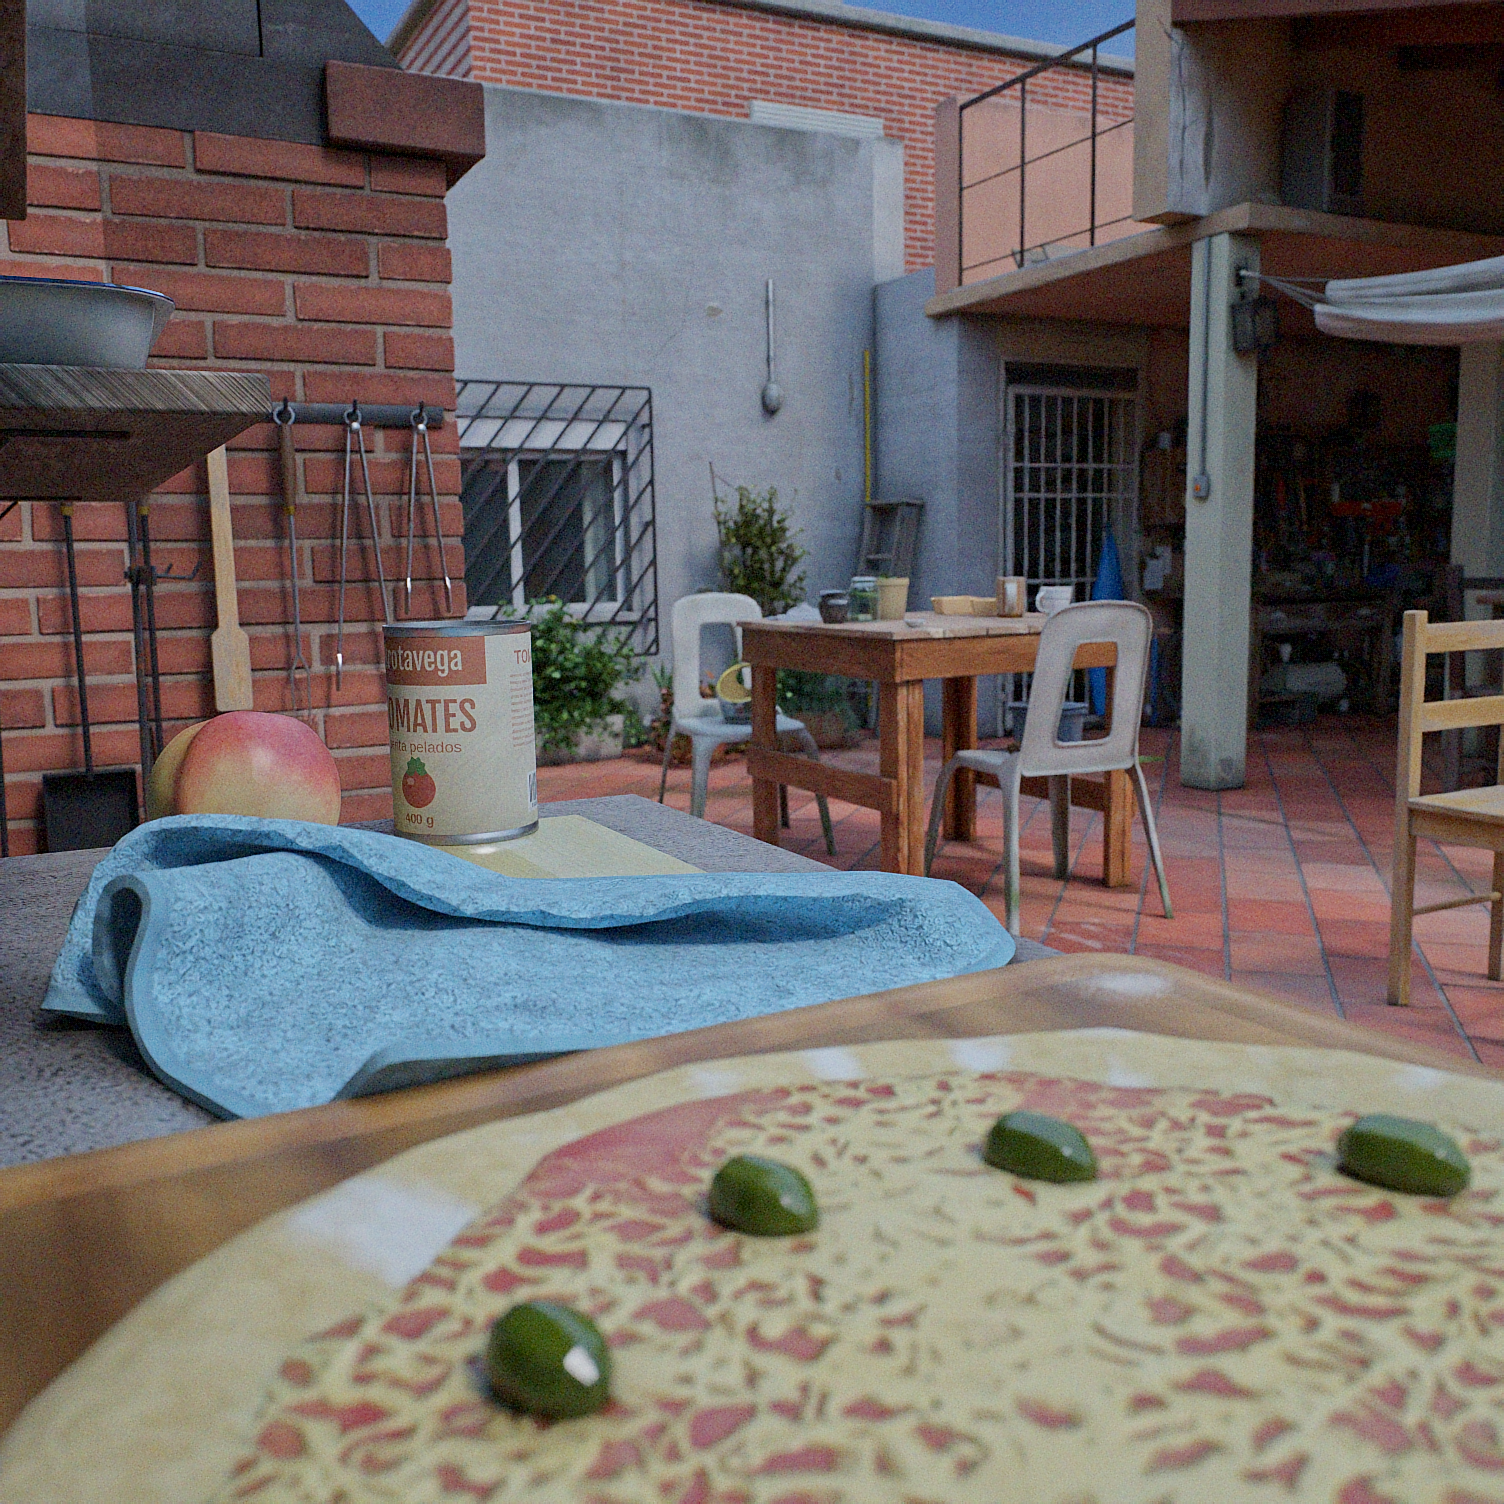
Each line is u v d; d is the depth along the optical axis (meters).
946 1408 0.173
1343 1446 0.164
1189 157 5.532
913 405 7.625
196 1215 0.259
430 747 0.690
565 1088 0.325
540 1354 0.174
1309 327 7.936
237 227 2.150
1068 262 6.325
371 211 2.233
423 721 0.689
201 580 2.183
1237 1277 0.202
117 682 2.145
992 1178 0.235
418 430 2.259
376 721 2.330
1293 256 5.984
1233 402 5.612
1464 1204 0.228
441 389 2.316
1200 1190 0.231
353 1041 0.398
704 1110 0.270
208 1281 0.205
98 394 0.692
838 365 7.828
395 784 0.709
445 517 2.345
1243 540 5.722
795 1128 0.259
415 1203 0.232
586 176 7.045
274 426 2.201
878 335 7.876
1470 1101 0.267
